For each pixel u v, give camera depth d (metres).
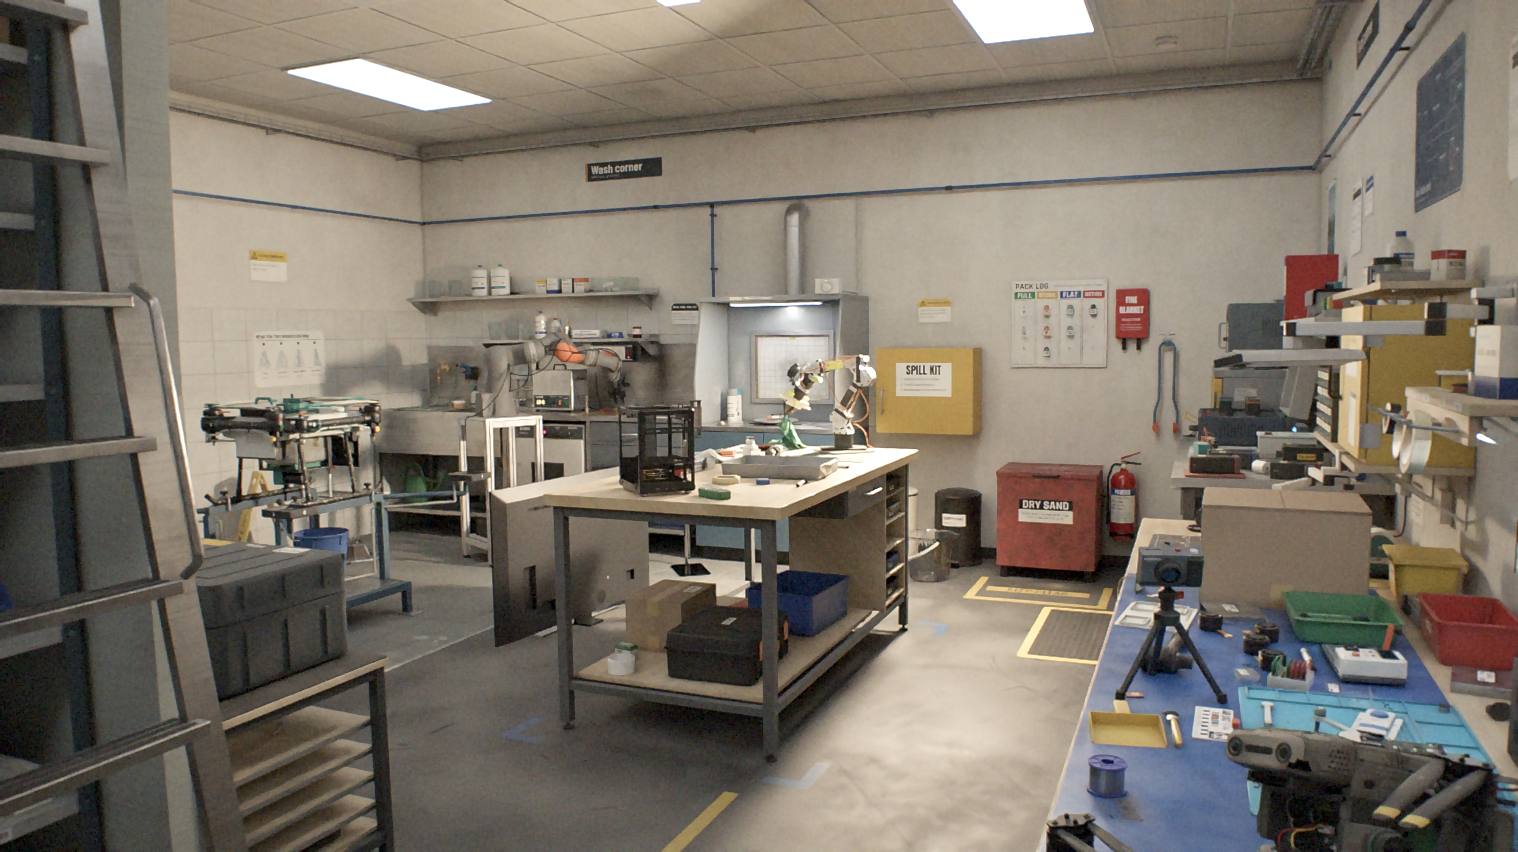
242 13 4.649
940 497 6.354
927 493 6.679
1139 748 1.601
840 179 6.726
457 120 7.096
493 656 4.632
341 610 2.628
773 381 6.863
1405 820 0.895
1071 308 6.205
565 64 5.692
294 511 4.310
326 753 2.614
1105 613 5.208
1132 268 6.085
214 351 6.349
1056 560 5.908
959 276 6.483
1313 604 2.314
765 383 6.886
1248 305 5.287
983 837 2.901
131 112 1.946
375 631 5.040
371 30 4.974
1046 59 5.681
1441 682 1.866
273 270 6.745
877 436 6.776
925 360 6.318
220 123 6.333
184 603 1.761
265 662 2.409
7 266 2.108
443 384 8.088
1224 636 2.179
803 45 5.382
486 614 5.346
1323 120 5.584
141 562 2.015
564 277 7.591
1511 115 2.134
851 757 3.479
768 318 6.830
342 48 5.303
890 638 4.851
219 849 1.744
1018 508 5.967
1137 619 2.313
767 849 2.853
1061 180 6.145
